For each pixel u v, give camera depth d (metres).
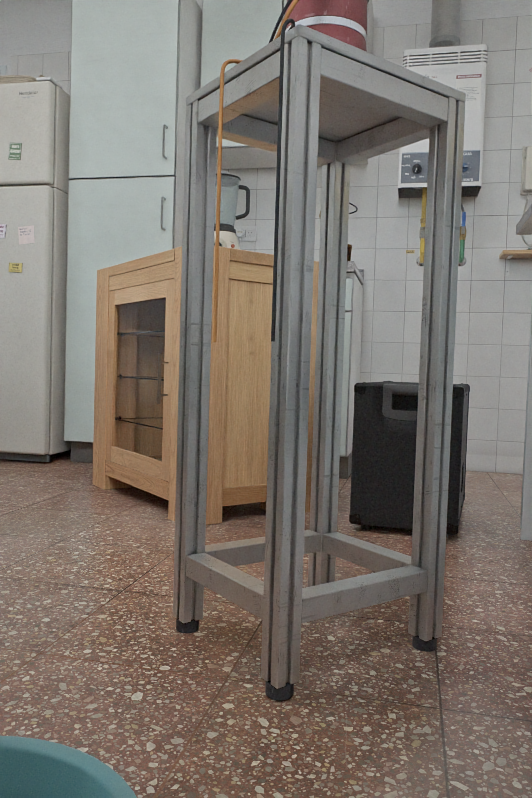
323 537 1.292
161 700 0.904
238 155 3.102
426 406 1.084
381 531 1.898
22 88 2.844
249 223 3.326
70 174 2.912
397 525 1.850
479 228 3.089
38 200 2.848
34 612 1.205
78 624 1.156
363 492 1.878
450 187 1.052
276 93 0.958
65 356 2.949
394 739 0.827
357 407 1.876
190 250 1.101
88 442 3.017
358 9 1.034
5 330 2.905
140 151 2.838
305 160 0.891
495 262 3.080
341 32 1.020
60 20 3.507
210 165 1.104
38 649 1.051
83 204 2.904
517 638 1.156
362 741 0.820
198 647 1.078
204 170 1.106
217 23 2.980
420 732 0.844
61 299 2.981
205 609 1.247
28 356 2.886
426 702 0.922
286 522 0.897
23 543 1.655
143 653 1.049
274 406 0.908
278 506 0.900
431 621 1.084
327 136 1.236
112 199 2.874
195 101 1.087
